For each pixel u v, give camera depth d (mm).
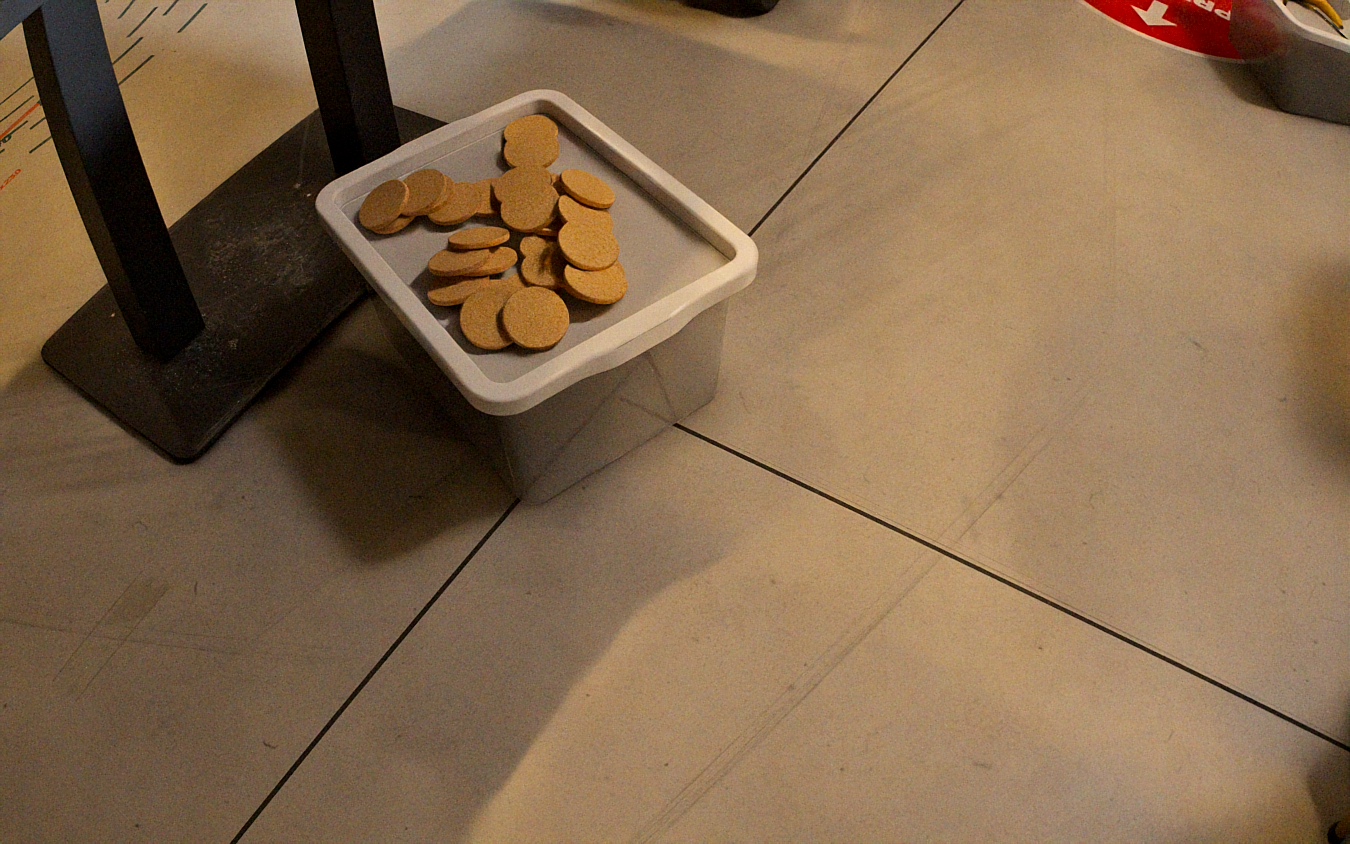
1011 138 1696
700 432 1330
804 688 1124
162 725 1092
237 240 1552
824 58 1835
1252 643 1134
